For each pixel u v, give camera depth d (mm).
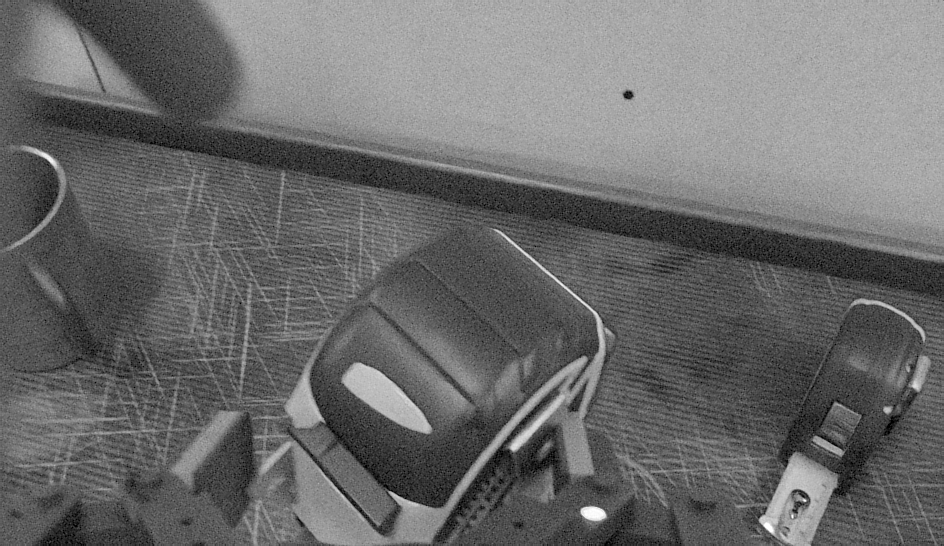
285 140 574
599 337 215
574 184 538
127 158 608
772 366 486
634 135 570
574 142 589
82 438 468
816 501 428
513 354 187
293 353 500
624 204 530
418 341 190
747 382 479
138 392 486
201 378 490
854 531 424
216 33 51
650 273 530
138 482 169
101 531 164
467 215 565
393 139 635
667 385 480
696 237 533
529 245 547
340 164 576
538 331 192
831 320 504
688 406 471
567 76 551
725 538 146
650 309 513
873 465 446
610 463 188
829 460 425
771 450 453
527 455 193
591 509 156
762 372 483
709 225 523
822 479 436
